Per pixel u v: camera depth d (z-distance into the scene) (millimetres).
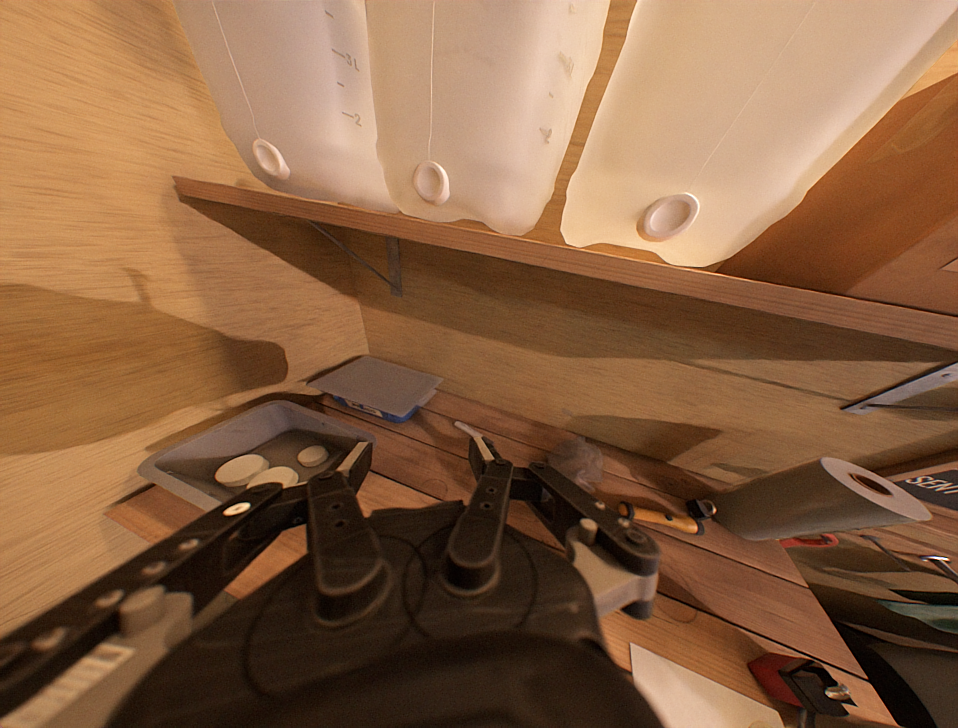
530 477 107
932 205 131
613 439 623
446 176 198
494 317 497
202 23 184
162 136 255
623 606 63
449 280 475
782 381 392
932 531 397
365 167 253
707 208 161
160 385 345
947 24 106
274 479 396
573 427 645
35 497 292
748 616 355
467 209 221
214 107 276
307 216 228
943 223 125
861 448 421
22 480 277
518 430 623
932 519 420
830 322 151
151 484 391
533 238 375
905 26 106
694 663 303
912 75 118
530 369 559
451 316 533
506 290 448
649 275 167
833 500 349
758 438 477
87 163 227
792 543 543
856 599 734
